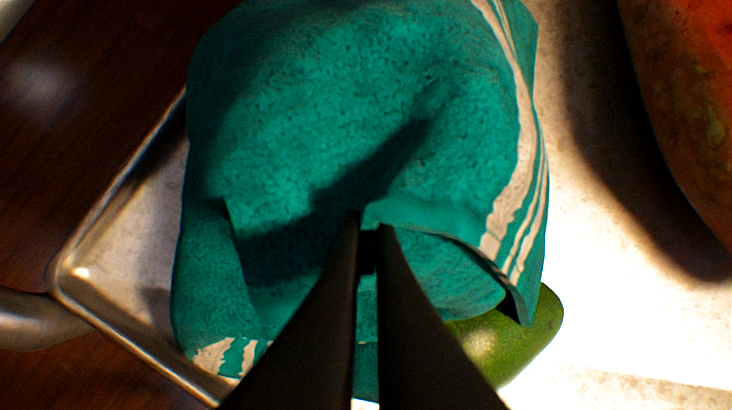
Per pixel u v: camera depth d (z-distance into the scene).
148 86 1.115
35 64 1.103
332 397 0.081
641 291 0.293
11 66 1.100
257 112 0.158
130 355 1.086
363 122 0.163
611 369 0.290
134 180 0.271
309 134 0.157
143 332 0.272
